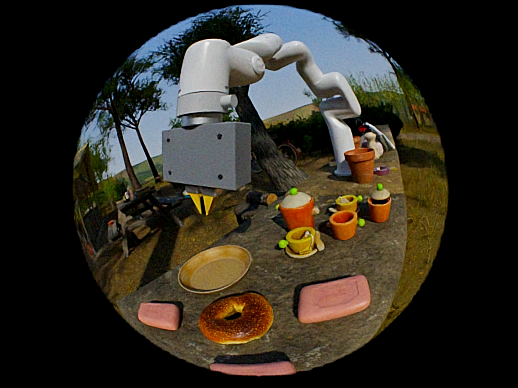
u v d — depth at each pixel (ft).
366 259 0.797
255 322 0.557
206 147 0.736
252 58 0.790
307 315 0.535
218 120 0.762
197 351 0.433
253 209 4.690
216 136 0.706
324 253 0.996
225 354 0.435
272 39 1.099
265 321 0.571
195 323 0.653
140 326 0.497
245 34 8.287
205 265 1.176
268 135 9.557
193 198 0.902
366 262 0.776
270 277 0.937
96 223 14.291
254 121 9.479
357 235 1.033
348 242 1.006
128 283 4.463
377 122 13.586
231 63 0.702
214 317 0.607
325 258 0.949
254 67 0.815
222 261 1.186
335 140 2.185
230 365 0.307
